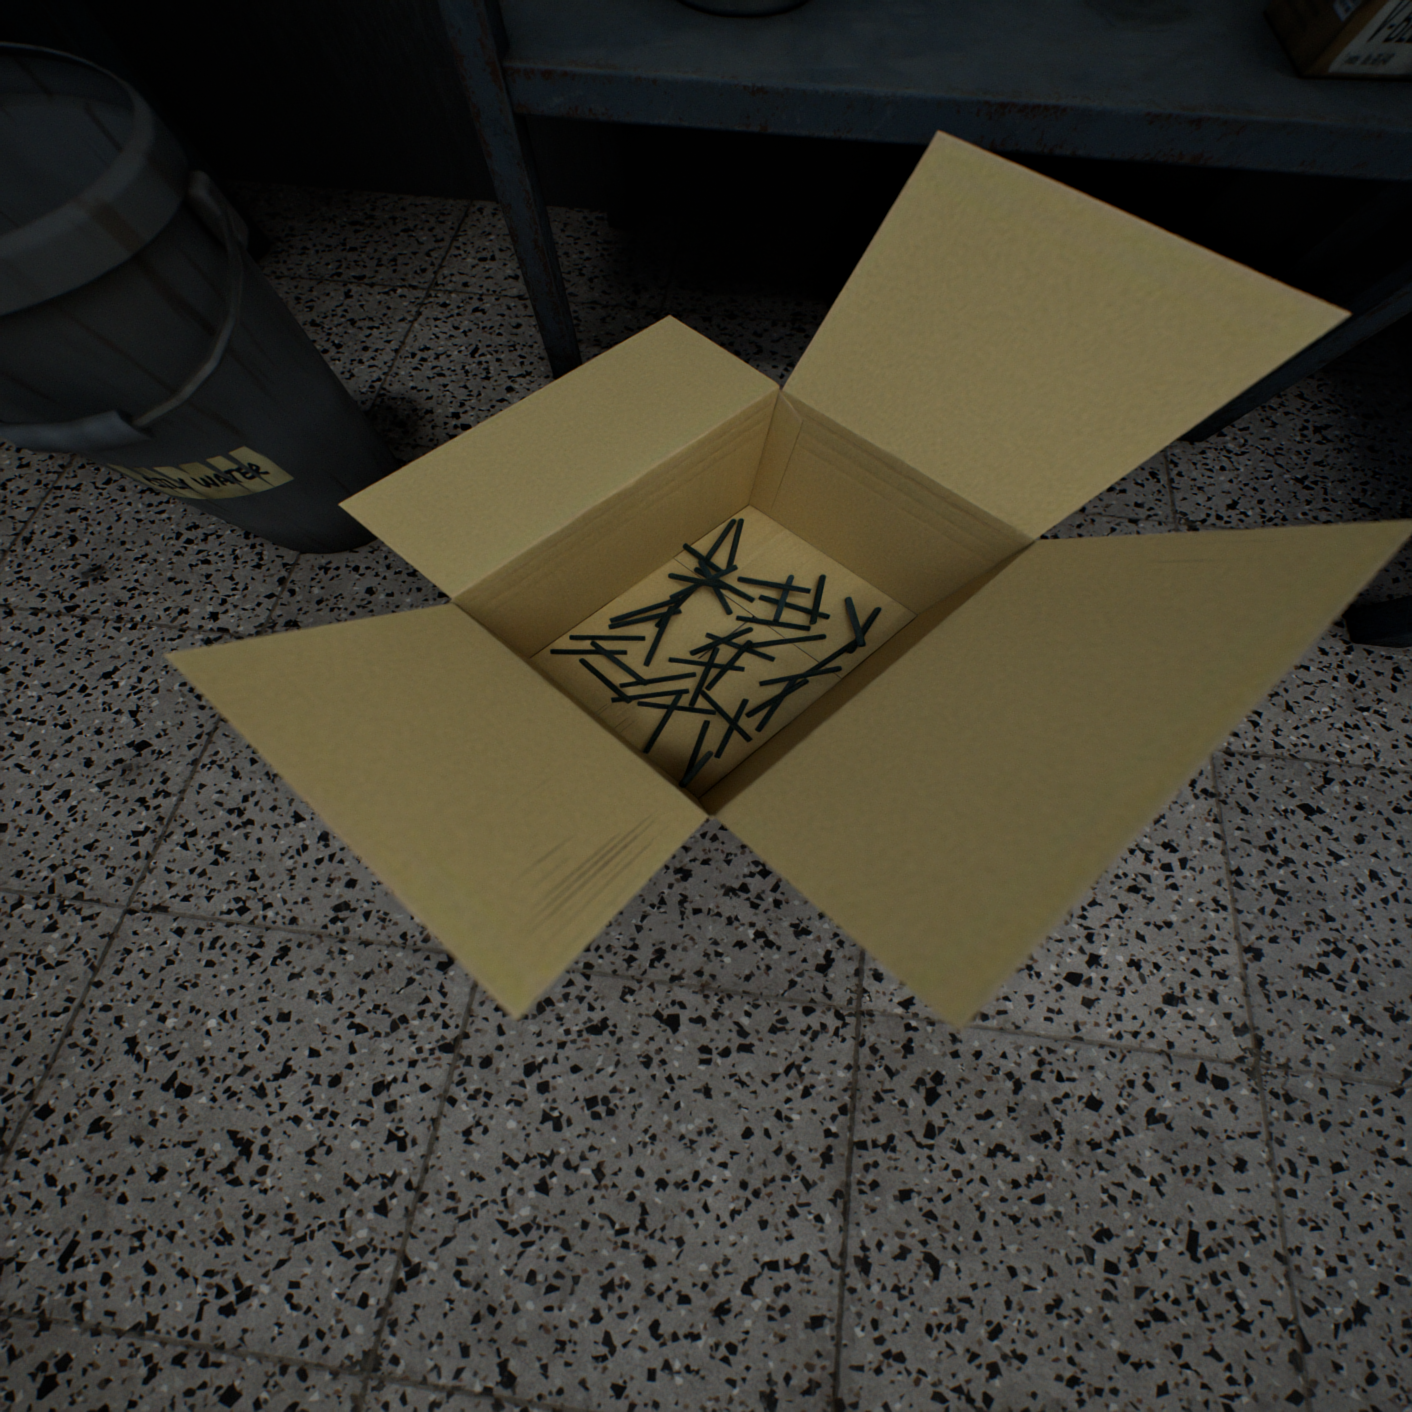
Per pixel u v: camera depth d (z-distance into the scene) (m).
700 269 0.428
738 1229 0.228
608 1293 0.221
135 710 0.304
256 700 0.136
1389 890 0.273
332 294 0.418
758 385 0.240
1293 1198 0.231
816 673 0.292
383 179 0.448
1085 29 0.220
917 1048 0.250
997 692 0.157
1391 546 0.129
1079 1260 0.225
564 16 0.223
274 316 0.216
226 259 0.190
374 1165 0.235
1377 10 0.189
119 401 0.190
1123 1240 0.227
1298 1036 0.252
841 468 0.260
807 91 0.209
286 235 0.441
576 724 0.185
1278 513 0.350
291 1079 0.246
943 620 0.203
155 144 0.160
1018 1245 0.226
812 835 0.149
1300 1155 0.237
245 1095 0.244
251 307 0.203
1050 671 0.153
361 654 0.165
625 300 0.416
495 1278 0.222
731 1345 0.216
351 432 0.276
